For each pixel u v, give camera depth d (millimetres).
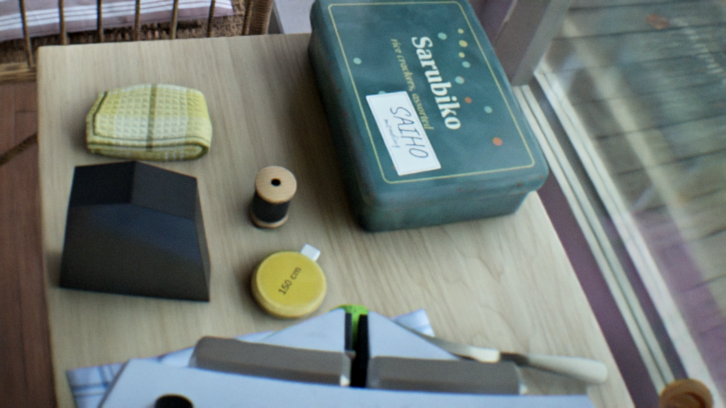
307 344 146
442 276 518
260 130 588
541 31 679
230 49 645
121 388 108
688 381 361
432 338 476
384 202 496
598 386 464
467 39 622
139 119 548
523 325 496
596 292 589
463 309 500
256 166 562
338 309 171
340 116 552
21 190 1263
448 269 523
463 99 571
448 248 536
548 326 497
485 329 490
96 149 537
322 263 511
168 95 568
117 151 537
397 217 522
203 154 553
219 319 466
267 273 484
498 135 550
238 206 534
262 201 505
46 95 573
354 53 588
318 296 478
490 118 562
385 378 124
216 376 116
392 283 508
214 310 470
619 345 554
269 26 1639
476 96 576
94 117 541
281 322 472
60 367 418
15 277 1139
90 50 616
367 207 516
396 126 540
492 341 484
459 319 494
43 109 563
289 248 516
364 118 541
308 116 607
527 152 543
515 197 544
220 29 1136
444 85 579
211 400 108
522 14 698
